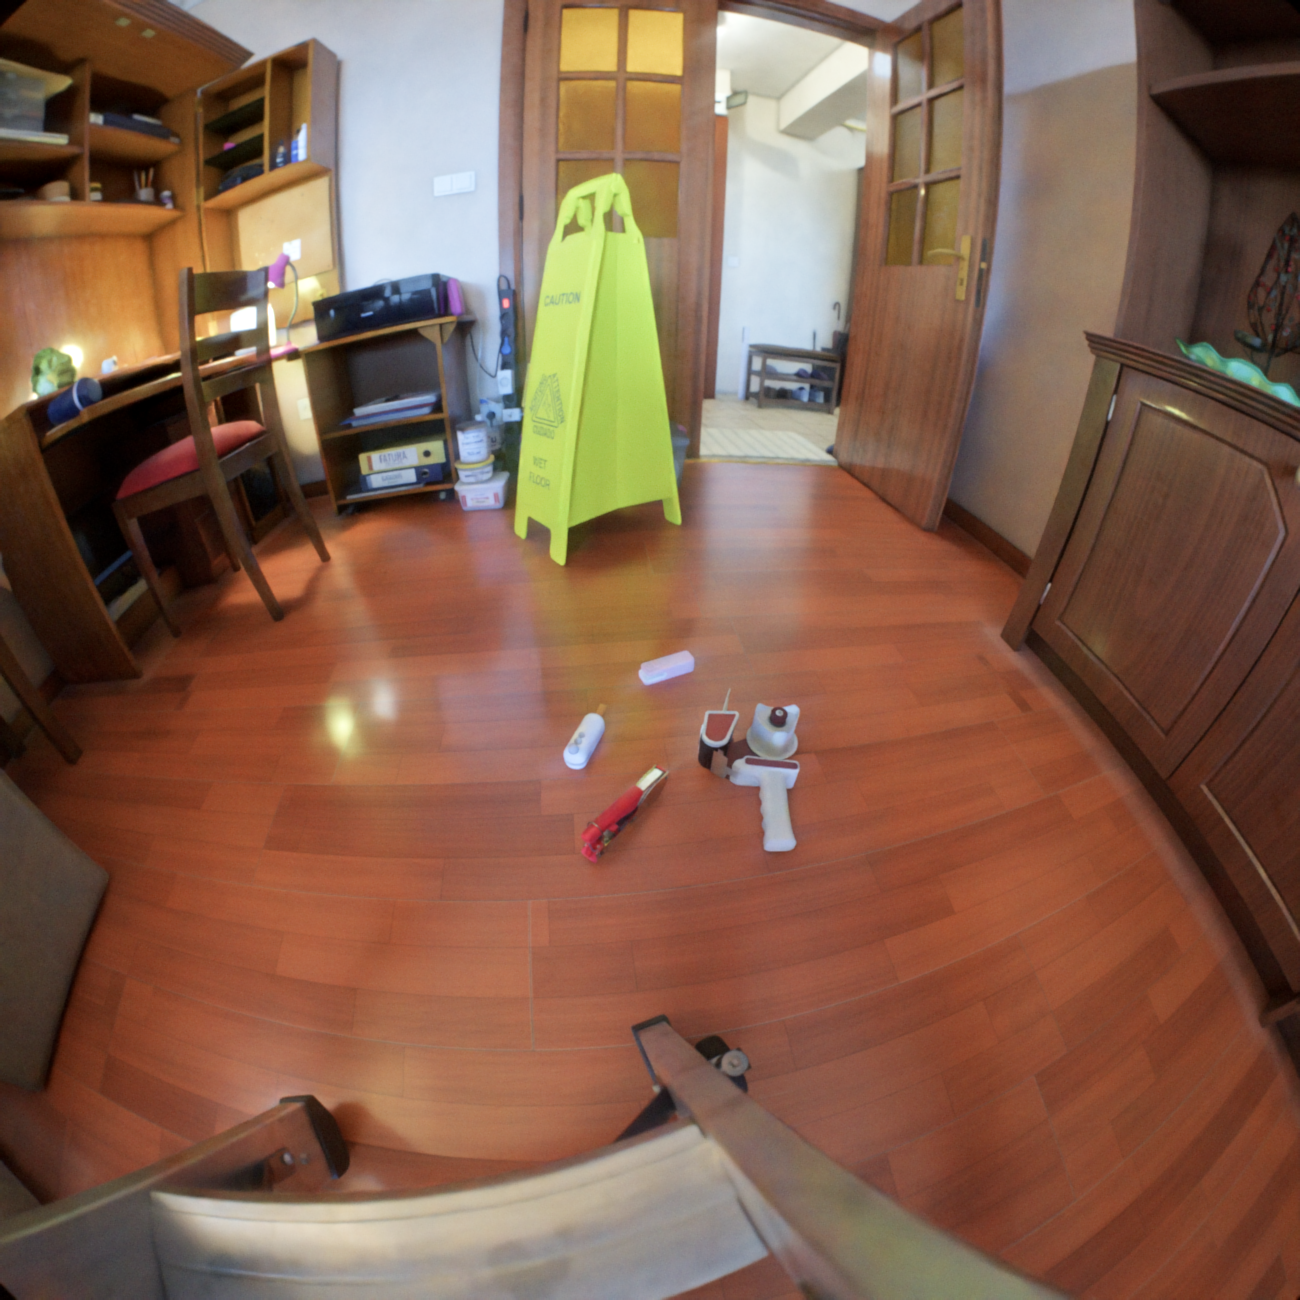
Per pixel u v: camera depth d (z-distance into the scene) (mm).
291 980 411
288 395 1451
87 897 353
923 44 602
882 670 916
